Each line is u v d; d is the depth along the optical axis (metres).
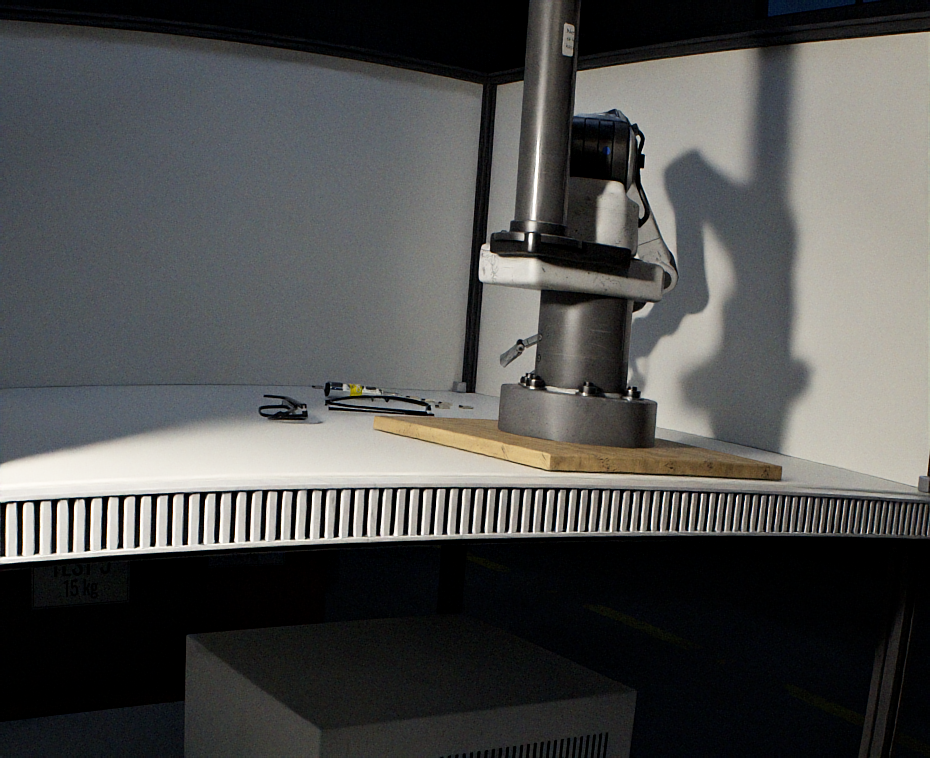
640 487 1.068
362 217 2.007
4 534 0.784
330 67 1.880
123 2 6.317
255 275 1.940
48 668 2.267
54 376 1.812
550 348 1.207
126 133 1.740
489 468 1.049
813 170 1.469
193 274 1.882
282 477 0.914
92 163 1.728
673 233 1.721
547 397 1.183
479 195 2.097
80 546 0.814
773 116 1.510
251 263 1.929
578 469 1.079
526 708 1.379
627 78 1.746
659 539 1.153
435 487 0.954
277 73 1.836
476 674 1.472
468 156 2.075
